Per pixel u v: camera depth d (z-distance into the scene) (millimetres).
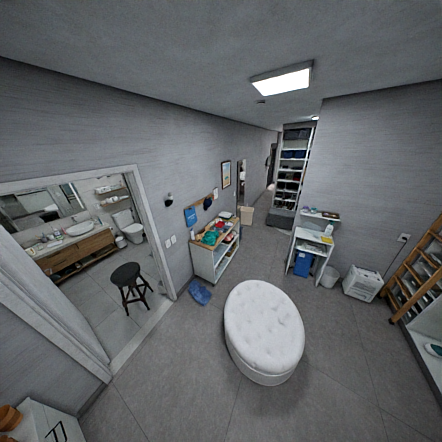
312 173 1954
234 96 1382
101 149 1061
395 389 1349
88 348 1333
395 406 1264
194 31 568
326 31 604
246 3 465
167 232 1809
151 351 1682
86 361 1237
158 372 1522
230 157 2992
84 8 454
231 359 1588
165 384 1443
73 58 696
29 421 858
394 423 1190
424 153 1404
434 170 1415
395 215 1698
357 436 1146
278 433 1173
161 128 1462
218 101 1518
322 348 1636
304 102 1737
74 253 2577
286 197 4842
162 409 1307
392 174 1573
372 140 1545
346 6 493
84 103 937
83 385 1264
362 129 1549
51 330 997
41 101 788
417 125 1357
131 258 3119
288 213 3790
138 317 2026
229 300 1732
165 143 1537
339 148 1708
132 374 1518
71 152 927
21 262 1106
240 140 3283
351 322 1853
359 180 1734
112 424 1247
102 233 2910
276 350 1300
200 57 739
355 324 1831
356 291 2058
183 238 2117
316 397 1328
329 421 1212
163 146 1523
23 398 946
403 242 1762
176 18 506
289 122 3596
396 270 1918
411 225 1663
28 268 1167
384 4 493
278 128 5157
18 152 755
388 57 829
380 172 1614
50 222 2553
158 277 2631
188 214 2073
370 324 1824
